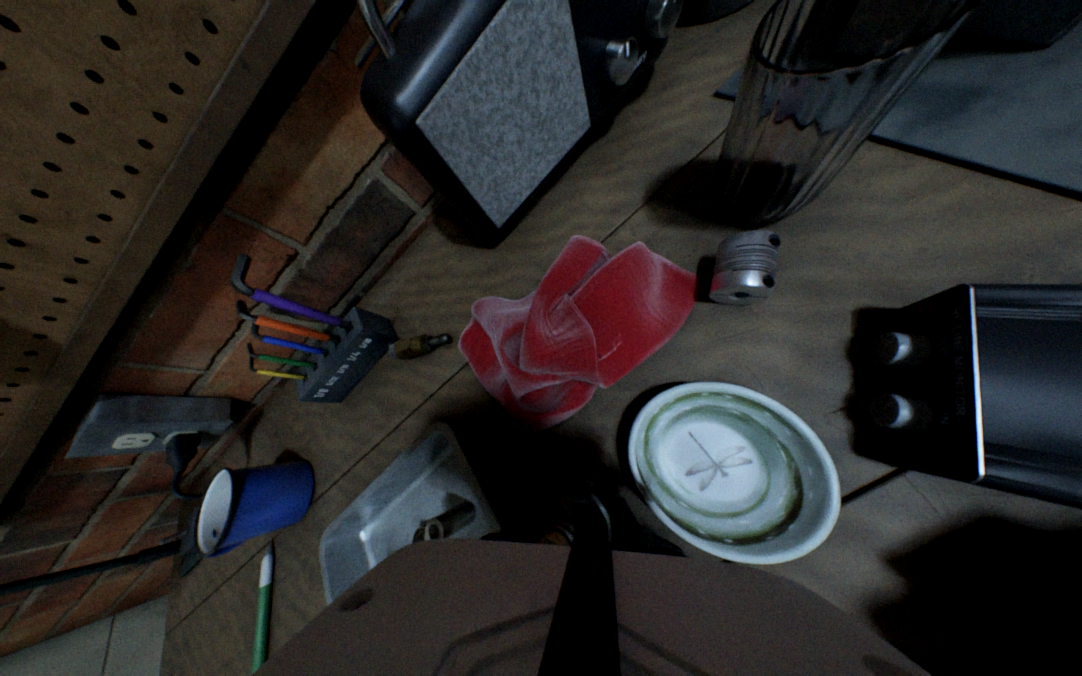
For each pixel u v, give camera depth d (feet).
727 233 0.618
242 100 0.636
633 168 0.779
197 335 1.050
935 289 0.448
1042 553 0.347
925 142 0.491
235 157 0.758
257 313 1.108
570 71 0.637
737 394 0.481
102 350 0.928
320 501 1.052
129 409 1.041
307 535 1.036
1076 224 0.400
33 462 1.082
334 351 0.987
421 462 0.792
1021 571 0.351
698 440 0.523
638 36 0.679
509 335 0.611
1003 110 0.456
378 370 1.094
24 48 0.479
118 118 0.577
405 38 0.524
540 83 0.618
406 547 0.206
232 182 0.791
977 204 0.451
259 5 0.565
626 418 0.618
